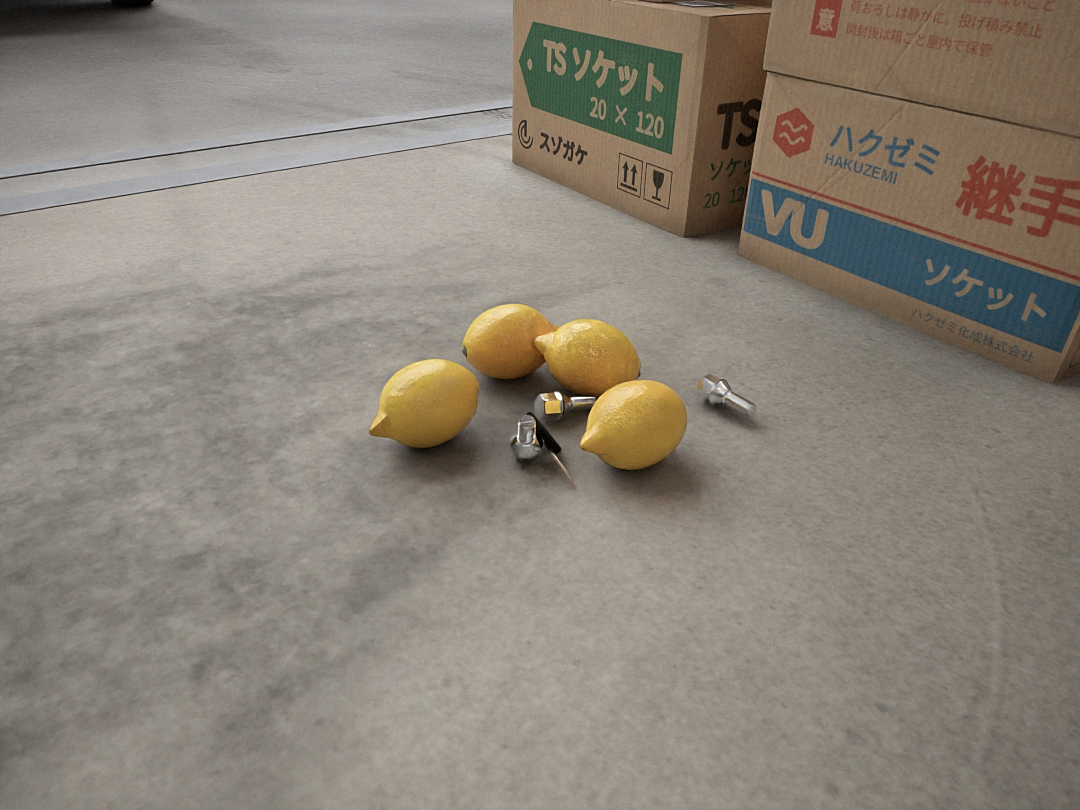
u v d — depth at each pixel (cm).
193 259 87.5
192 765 36.9
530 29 108.4
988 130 65.8
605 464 57.4
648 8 89.5
